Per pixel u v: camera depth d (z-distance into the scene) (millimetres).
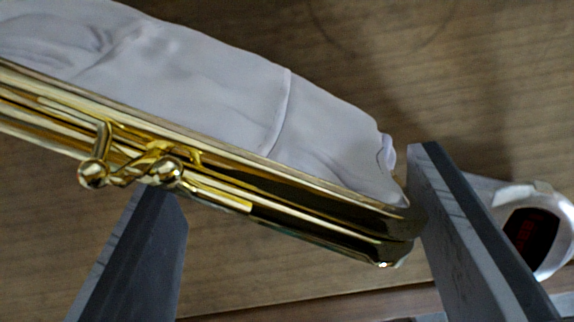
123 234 91
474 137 170
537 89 163
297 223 83
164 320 94
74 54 90
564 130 168
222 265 189
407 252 90
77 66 89
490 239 72
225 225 183
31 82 75
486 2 154
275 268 189
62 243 186
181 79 95
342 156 100
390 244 86
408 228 85
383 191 93
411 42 158
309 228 84
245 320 198
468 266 72
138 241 89
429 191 91
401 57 160
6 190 179
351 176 94
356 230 85
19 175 176
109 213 182
